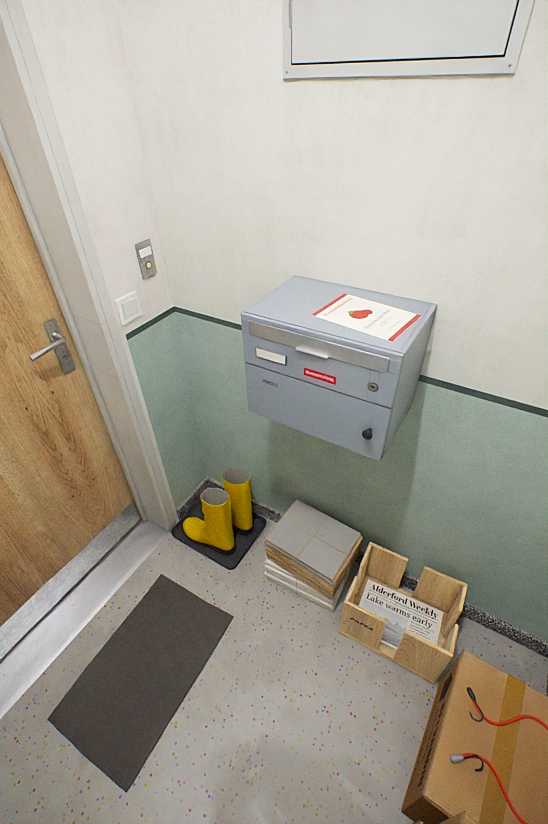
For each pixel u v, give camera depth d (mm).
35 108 909
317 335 905
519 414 1045
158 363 1529
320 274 1117
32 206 1092
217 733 1358
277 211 1079
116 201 1166
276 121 953
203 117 1040
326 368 945
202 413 1803
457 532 1397
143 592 1733
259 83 926
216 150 1072
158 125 1119
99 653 1549
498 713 1132
